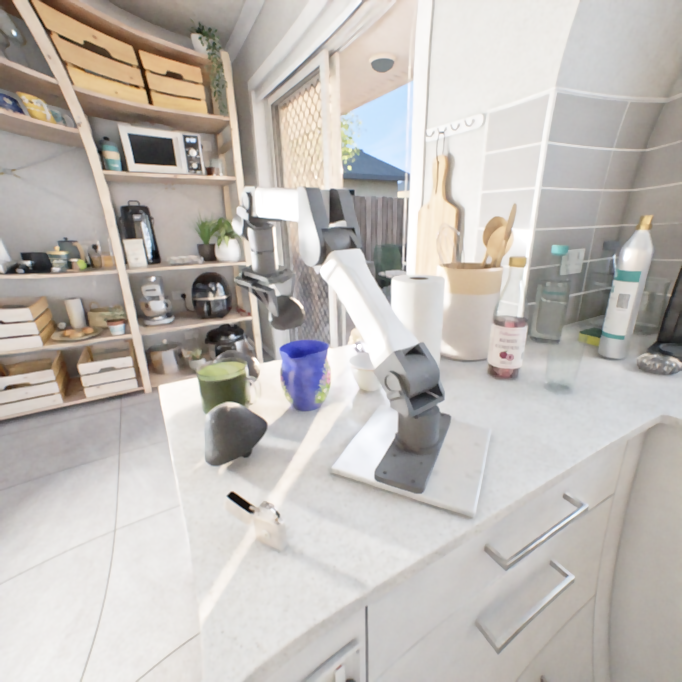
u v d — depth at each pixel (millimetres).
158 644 1136
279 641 317
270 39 2158
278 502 468
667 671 818
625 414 663
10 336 2268
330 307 2318
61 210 2566
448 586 477
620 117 1017
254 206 729
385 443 566
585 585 760
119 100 2187
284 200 655
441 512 449
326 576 371
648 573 778
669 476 702
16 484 1824
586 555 725
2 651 1221
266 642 317
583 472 610
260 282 3265
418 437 519
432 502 457
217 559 391
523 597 617
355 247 600
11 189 2451
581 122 943
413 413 500
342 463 522
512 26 938
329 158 2011
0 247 2298
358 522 436
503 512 457
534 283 1032
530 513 546
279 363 914
